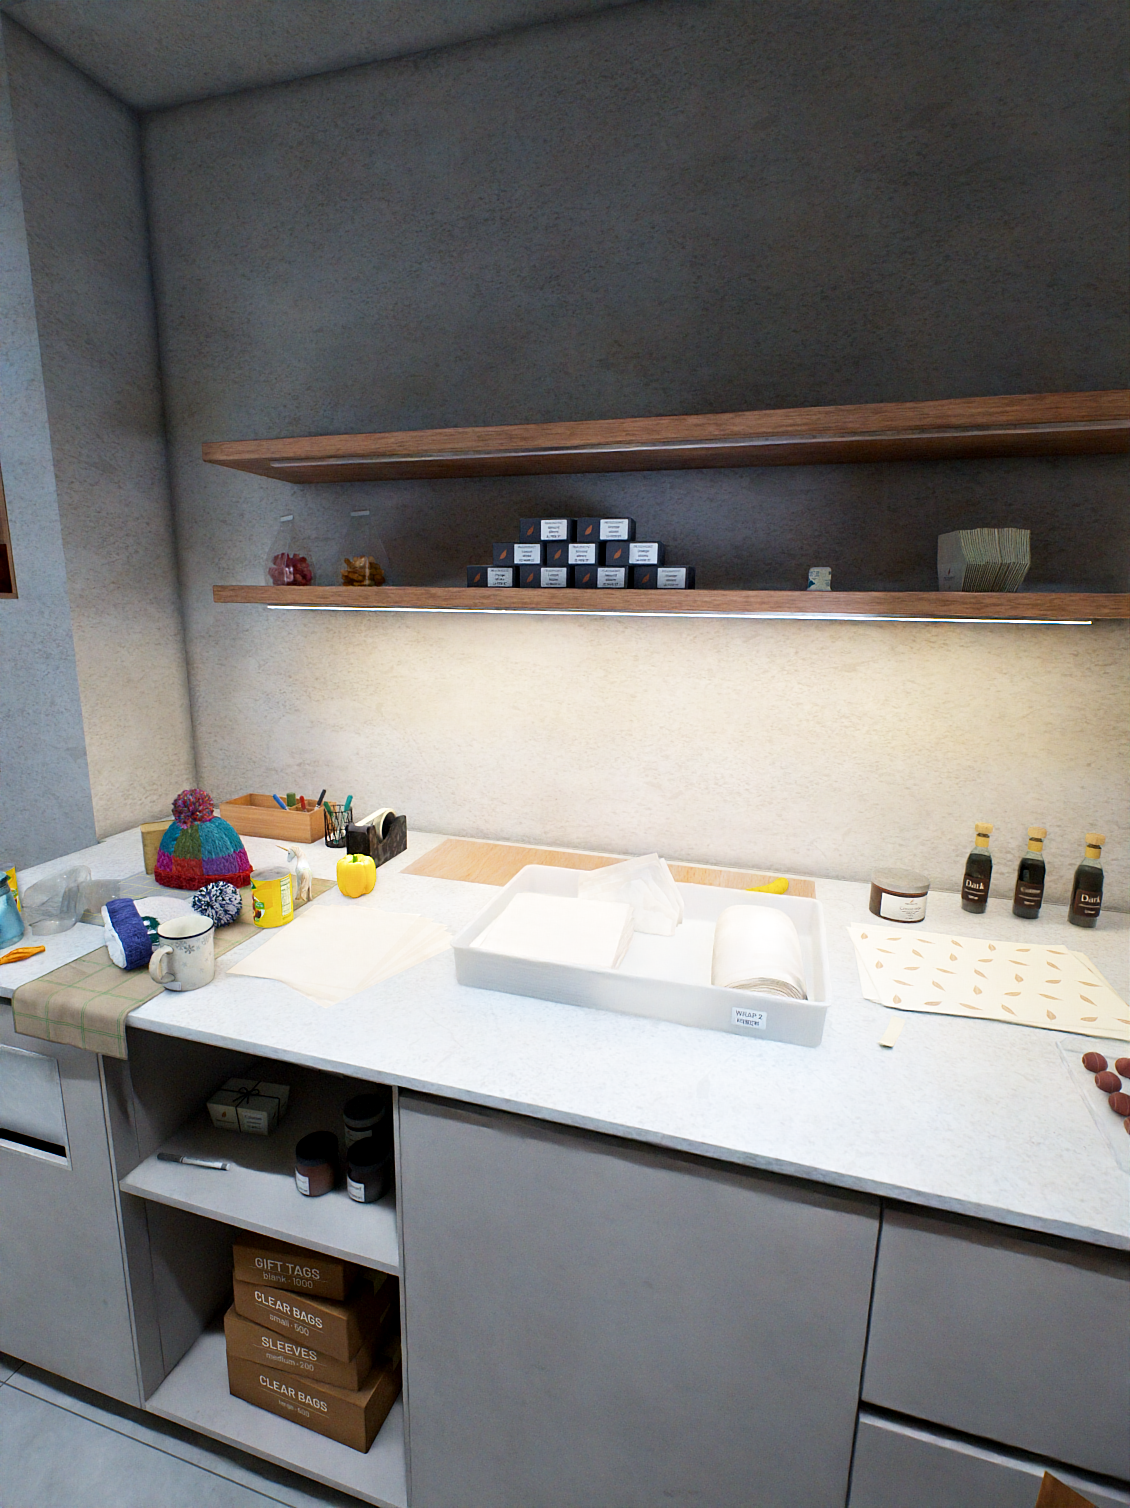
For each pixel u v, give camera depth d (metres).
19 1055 1.285
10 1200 1.363
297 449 1.595
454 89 1.683
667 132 1.573
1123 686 1.517
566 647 1.852
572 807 1.929
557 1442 1.080
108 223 1.865
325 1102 1.473
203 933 1.215
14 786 2.016
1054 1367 0.839
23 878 1.694
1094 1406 0.834
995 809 1.632
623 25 1.559
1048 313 1.438
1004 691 1.583
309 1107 1.458
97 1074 1.226
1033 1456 0.914
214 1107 1.382
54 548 1.819
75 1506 1.285
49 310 1.737
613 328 1.678
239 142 1.857
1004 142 1.409
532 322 1.728
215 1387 1.389
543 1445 1.089
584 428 1.409
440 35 1.641
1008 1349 0.851
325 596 1.643
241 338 1.957
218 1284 1.530
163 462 2.079
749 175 1.543
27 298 1.704
